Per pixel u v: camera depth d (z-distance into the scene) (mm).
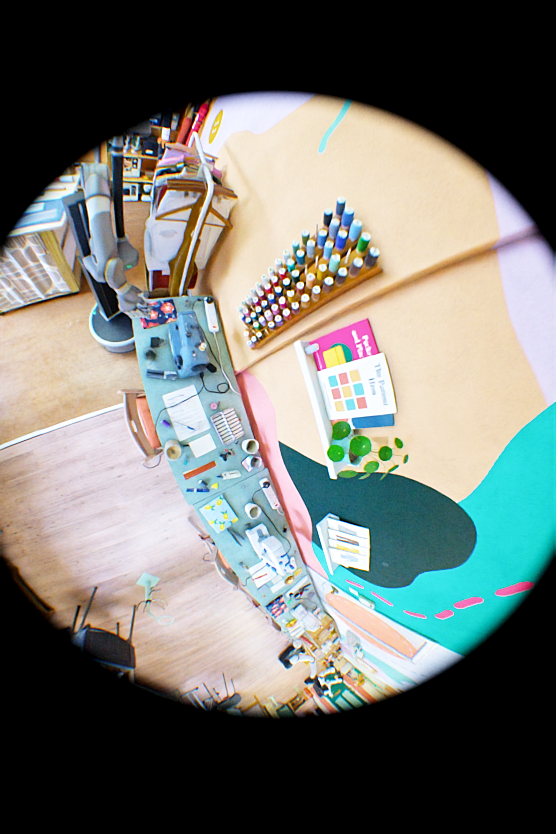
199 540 1541
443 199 153
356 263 323
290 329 699
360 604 868
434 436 411
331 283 403
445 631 305
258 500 1222
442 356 345
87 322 1104
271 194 481
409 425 472
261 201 535
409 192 194
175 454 786
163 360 954
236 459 1168
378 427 566
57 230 421
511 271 140
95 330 999
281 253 587
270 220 552
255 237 658
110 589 855
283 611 1187
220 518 1036
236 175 558
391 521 586
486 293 206
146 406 1024
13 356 635
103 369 1219
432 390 391
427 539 451
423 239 238
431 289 307
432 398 396
